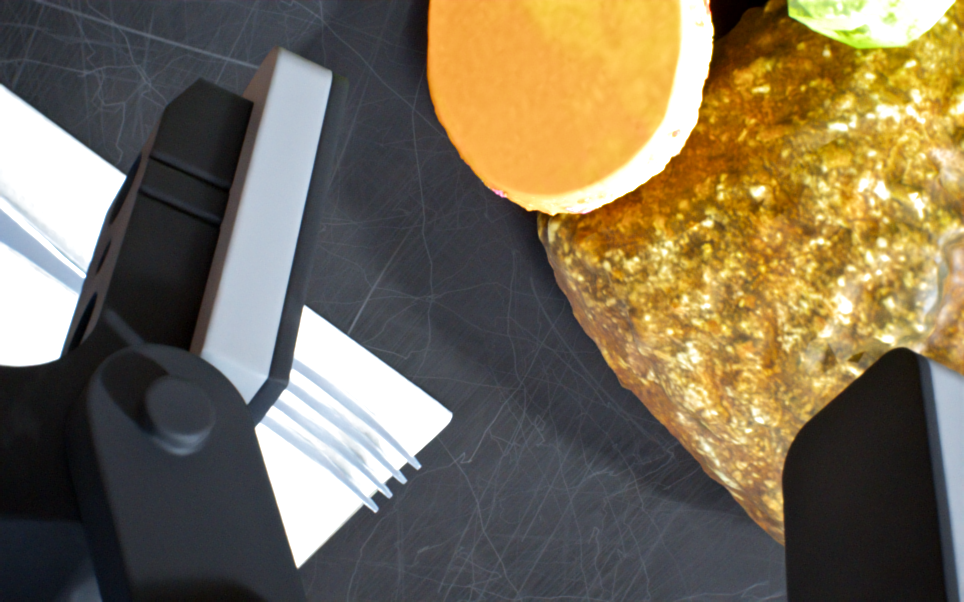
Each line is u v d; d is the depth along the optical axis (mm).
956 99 356
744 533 499
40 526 109
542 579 509
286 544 111
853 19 340
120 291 123
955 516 151
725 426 393
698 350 383
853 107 361
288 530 495
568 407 476
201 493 110
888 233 357
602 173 373
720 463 406
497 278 455
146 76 426
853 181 359
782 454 390
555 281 455
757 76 375
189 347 123
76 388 116
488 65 390
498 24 389
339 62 423
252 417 123
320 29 419
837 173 360
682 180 380
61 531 110
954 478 154
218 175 135
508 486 491
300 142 136
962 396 163
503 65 388
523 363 469
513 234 448
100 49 422
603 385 472
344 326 464
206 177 135
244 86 427
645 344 391
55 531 109
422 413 472
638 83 369
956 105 357
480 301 459
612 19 373
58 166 435
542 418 478
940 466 154
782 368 373
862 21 342
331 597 514
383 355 468
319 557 506
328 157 137
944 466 154
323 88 142
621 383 429
